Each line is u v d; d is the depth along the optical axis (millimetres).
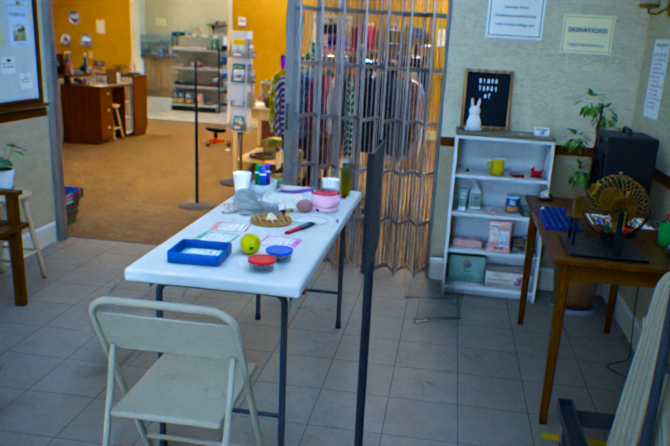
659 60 3724
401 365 3347
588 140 3985
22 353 3239
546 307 4216
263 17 10982
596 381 3303
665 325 1597
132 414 1960
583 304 4109
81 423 2702
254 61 11191
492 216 4156
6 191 3576
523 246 4272
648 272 2620
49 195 4788
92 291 4038
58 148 4760
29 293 3953
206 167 7882
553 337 2781
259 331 3633
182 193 6570
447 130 4331
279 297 2326
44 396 2880
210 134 10396
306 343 3524
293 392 3033
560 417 2637
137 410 1973
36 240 4106
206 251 2445
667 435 1696
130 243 4969
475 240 4293
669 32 3601
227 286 2233
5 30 4147
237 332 1851
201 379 2165
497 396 3105
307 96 5853
